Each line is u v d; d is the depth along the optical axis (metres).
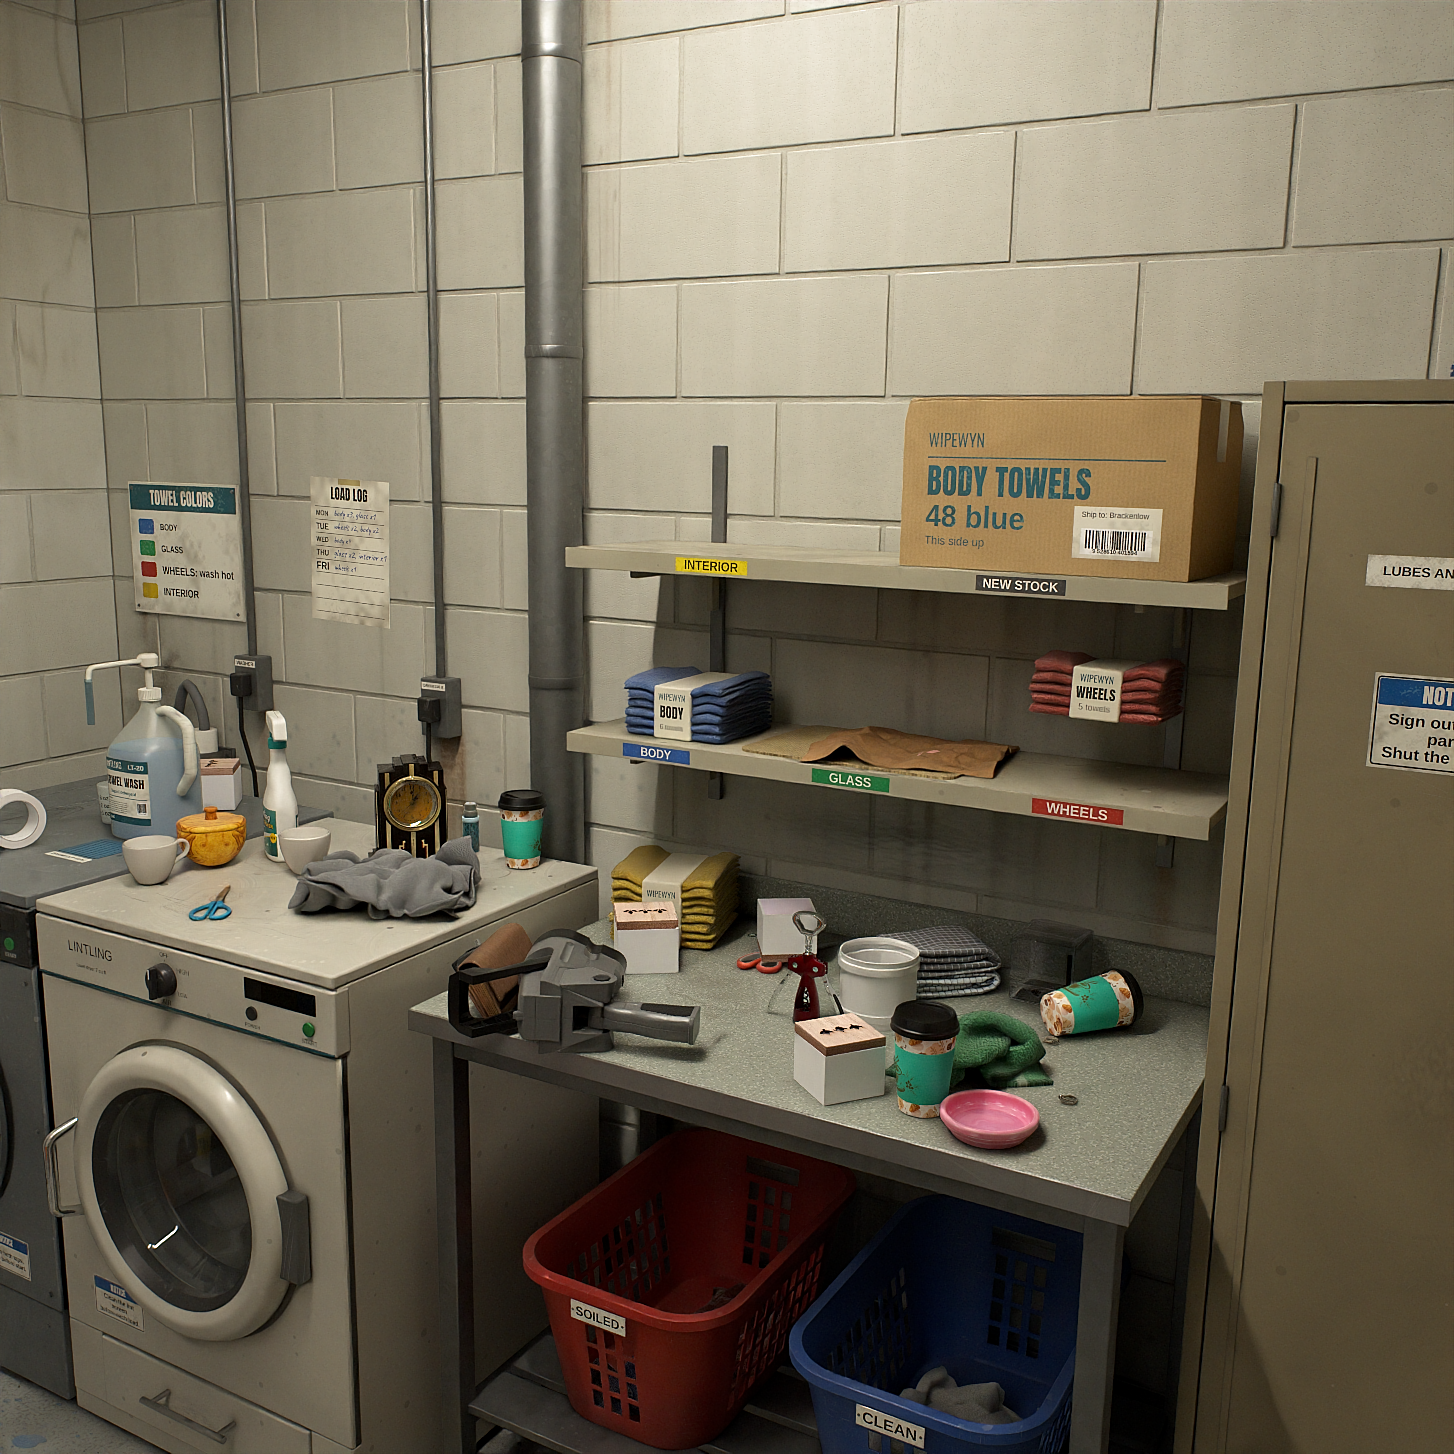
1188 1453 1.912
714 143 2.458
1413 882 1.661
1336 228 2.009
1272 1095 1.781
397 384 2.887
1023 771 2.190
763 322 2.466
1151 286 2.143
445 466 2.861
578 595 2.677
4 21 3.031
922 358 2.337
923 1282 2.459
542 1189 2.625
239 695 3.151
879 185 2.326
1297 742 1.699
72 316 3.242
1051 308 2.222
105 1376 2.546
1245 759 1.732
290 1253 2.200
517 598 2.823
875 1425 1.956
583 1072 2.038
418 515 2.915
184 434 3.212
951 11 2.224
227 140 2.970
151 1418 2.497
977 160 2.241
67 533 3.290
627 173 2.551
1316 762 1.692
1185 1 2.058
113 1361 2.526
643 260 2.563
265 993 2.171
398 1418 2.338
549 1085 2.608
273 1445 2.339
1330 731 1.679
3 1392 2.680
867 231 2.349
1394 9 1.932
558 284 2.545
